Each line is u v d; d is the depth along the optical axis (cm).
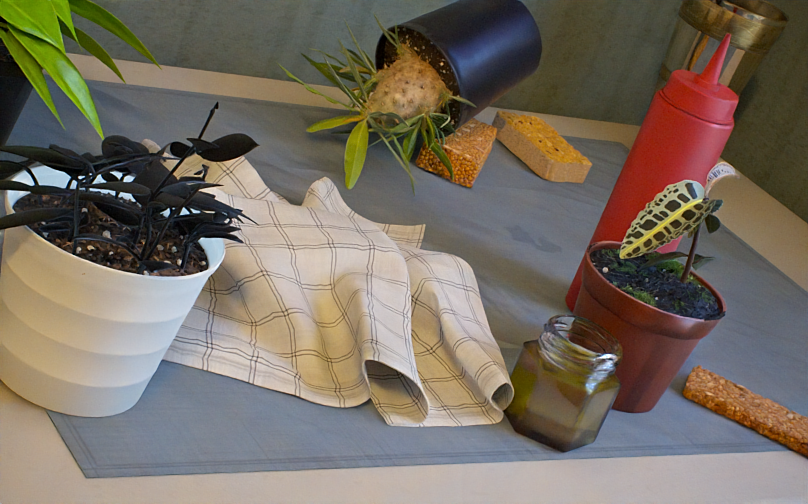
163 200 76.8
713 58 104.3
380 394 90.9
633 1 155.8
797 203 157.5
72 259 73.9
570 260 118.8
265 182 111.7
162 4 130.2
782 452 103.4
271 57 138.2
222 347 88.2
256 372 88.1
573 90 158.0
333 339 93.1
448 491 85.2
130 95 116.8
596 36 155.8
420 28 119.8
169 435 80.5
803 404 110.9
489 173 128.7
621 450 95.8
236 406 85.1
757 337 118.5
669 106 104.1
